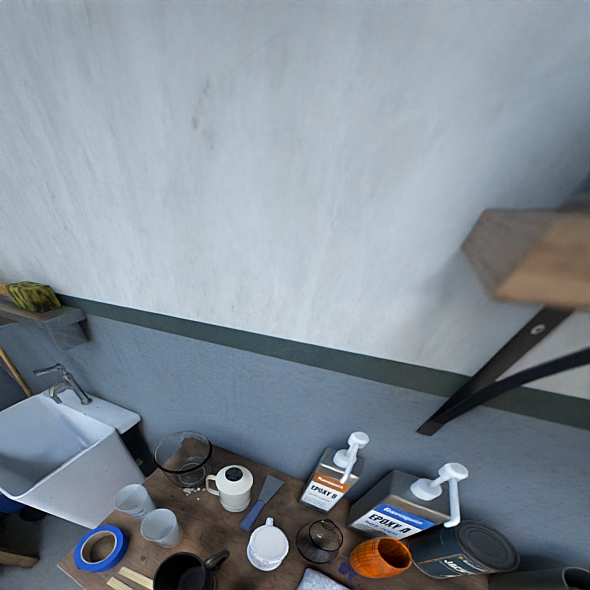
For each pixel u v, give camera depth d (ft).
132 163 0.812
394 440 1.140
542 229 0.235
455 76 0.449
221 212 0.793
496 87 0.438
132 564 1.414
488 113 0.460
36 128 0.878
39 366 2.866
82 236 1.140
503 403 0.805
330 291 0.810
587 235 0.219
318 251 0.745
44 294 1.494
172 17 0.553
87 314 1.591
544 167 0.472
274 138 0.615
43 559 4.136
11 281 1.749
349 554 1.447
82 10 0.612
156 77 0.636
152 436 2.769
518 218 0.311
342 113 0.538
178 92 0.637
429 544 1.289
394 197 0.592
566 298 0.252
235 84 0.581
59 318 1.477
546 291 0.255
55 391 2.231
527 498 1.027
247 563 1.415
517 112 0.446
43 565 4.067
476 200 0.538
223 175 0.719
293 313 0.926
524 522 1.128
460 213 0.562
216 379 1.444
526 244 0.253
